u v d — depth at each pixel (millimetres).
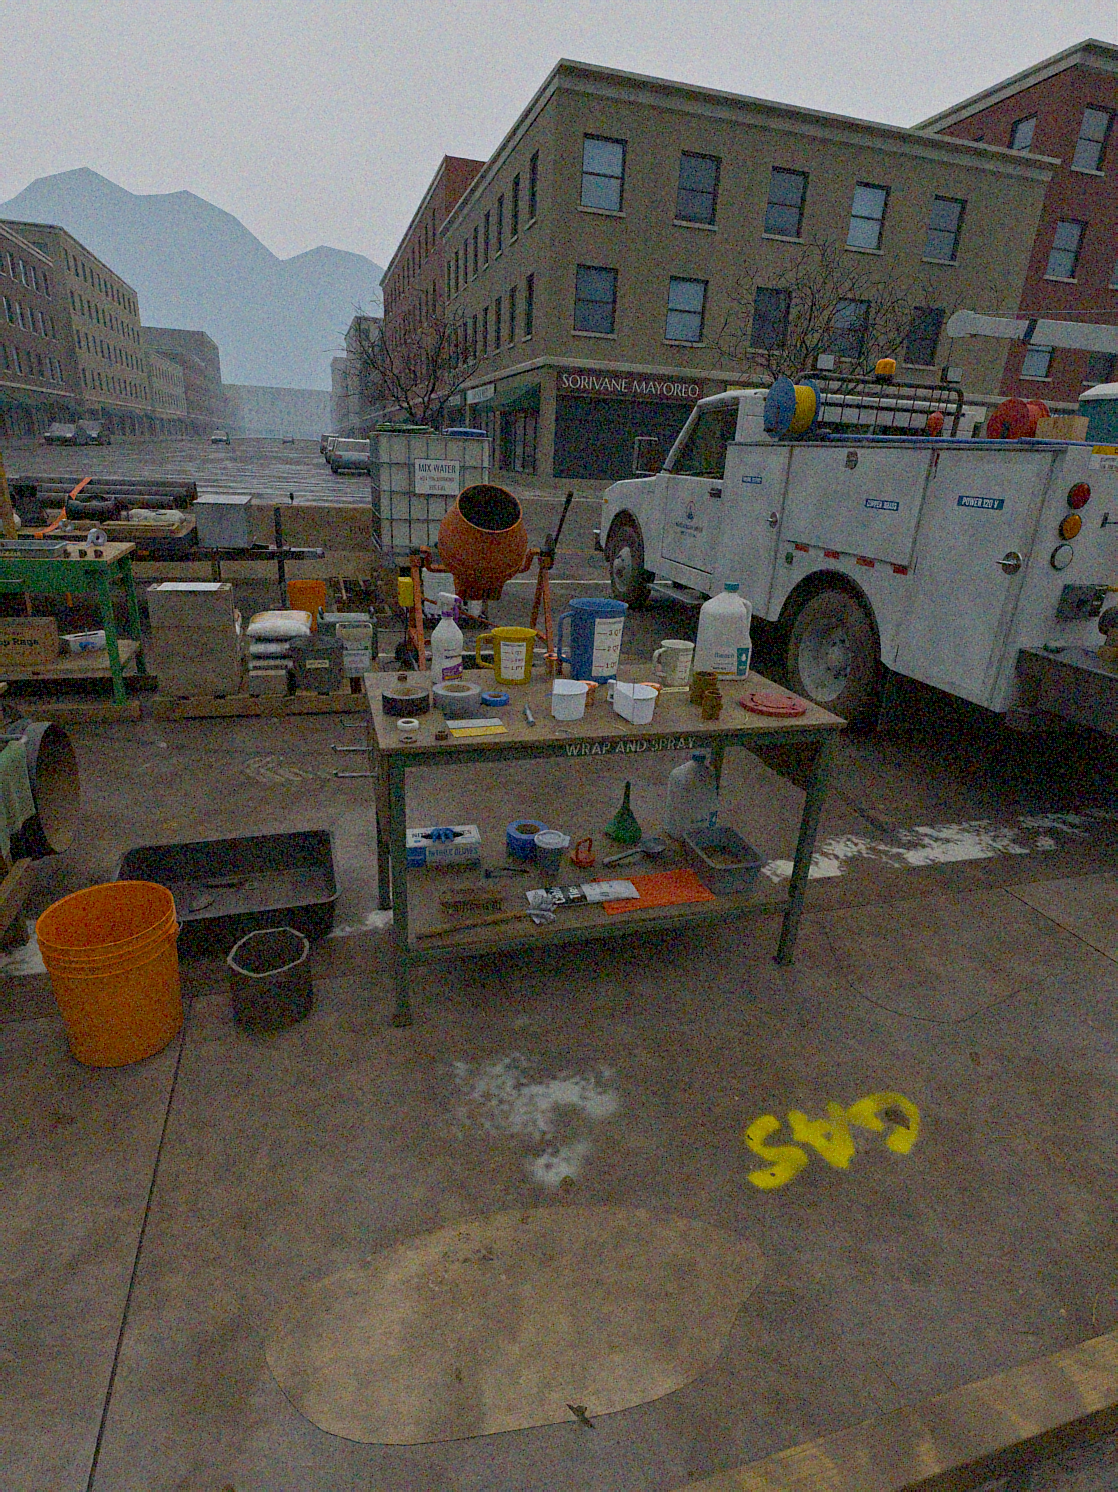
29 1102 1803
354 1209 1594
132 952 1825
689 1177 1704
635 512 7499
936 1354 1389
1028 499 3151
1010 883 2999
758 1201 1658
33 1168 1644
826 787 2240
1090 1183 1742
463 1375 1319
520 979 2309
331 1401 1273
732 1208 1639
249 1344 1348
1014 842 3335
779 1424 1276
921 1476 1146
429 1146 1746
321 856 2826
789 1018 2208
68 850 2875
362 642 4656
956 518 3510
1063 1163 1789
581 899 2257
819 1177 1721
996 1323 1445
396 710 1993
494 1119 1825
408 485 6707
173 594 4022
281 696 4321
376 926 2524
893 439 4207
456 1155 1727
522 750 1912
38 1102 1804
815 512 4495
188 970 2271
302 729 4182
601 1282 1478
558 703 2020
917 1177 1734
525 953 2429
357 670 4712
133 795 3331
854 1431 1195
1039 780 4027
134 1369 1303
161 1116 1785
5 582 3717
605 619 2282
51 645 4115
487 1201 1626
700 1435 1256
